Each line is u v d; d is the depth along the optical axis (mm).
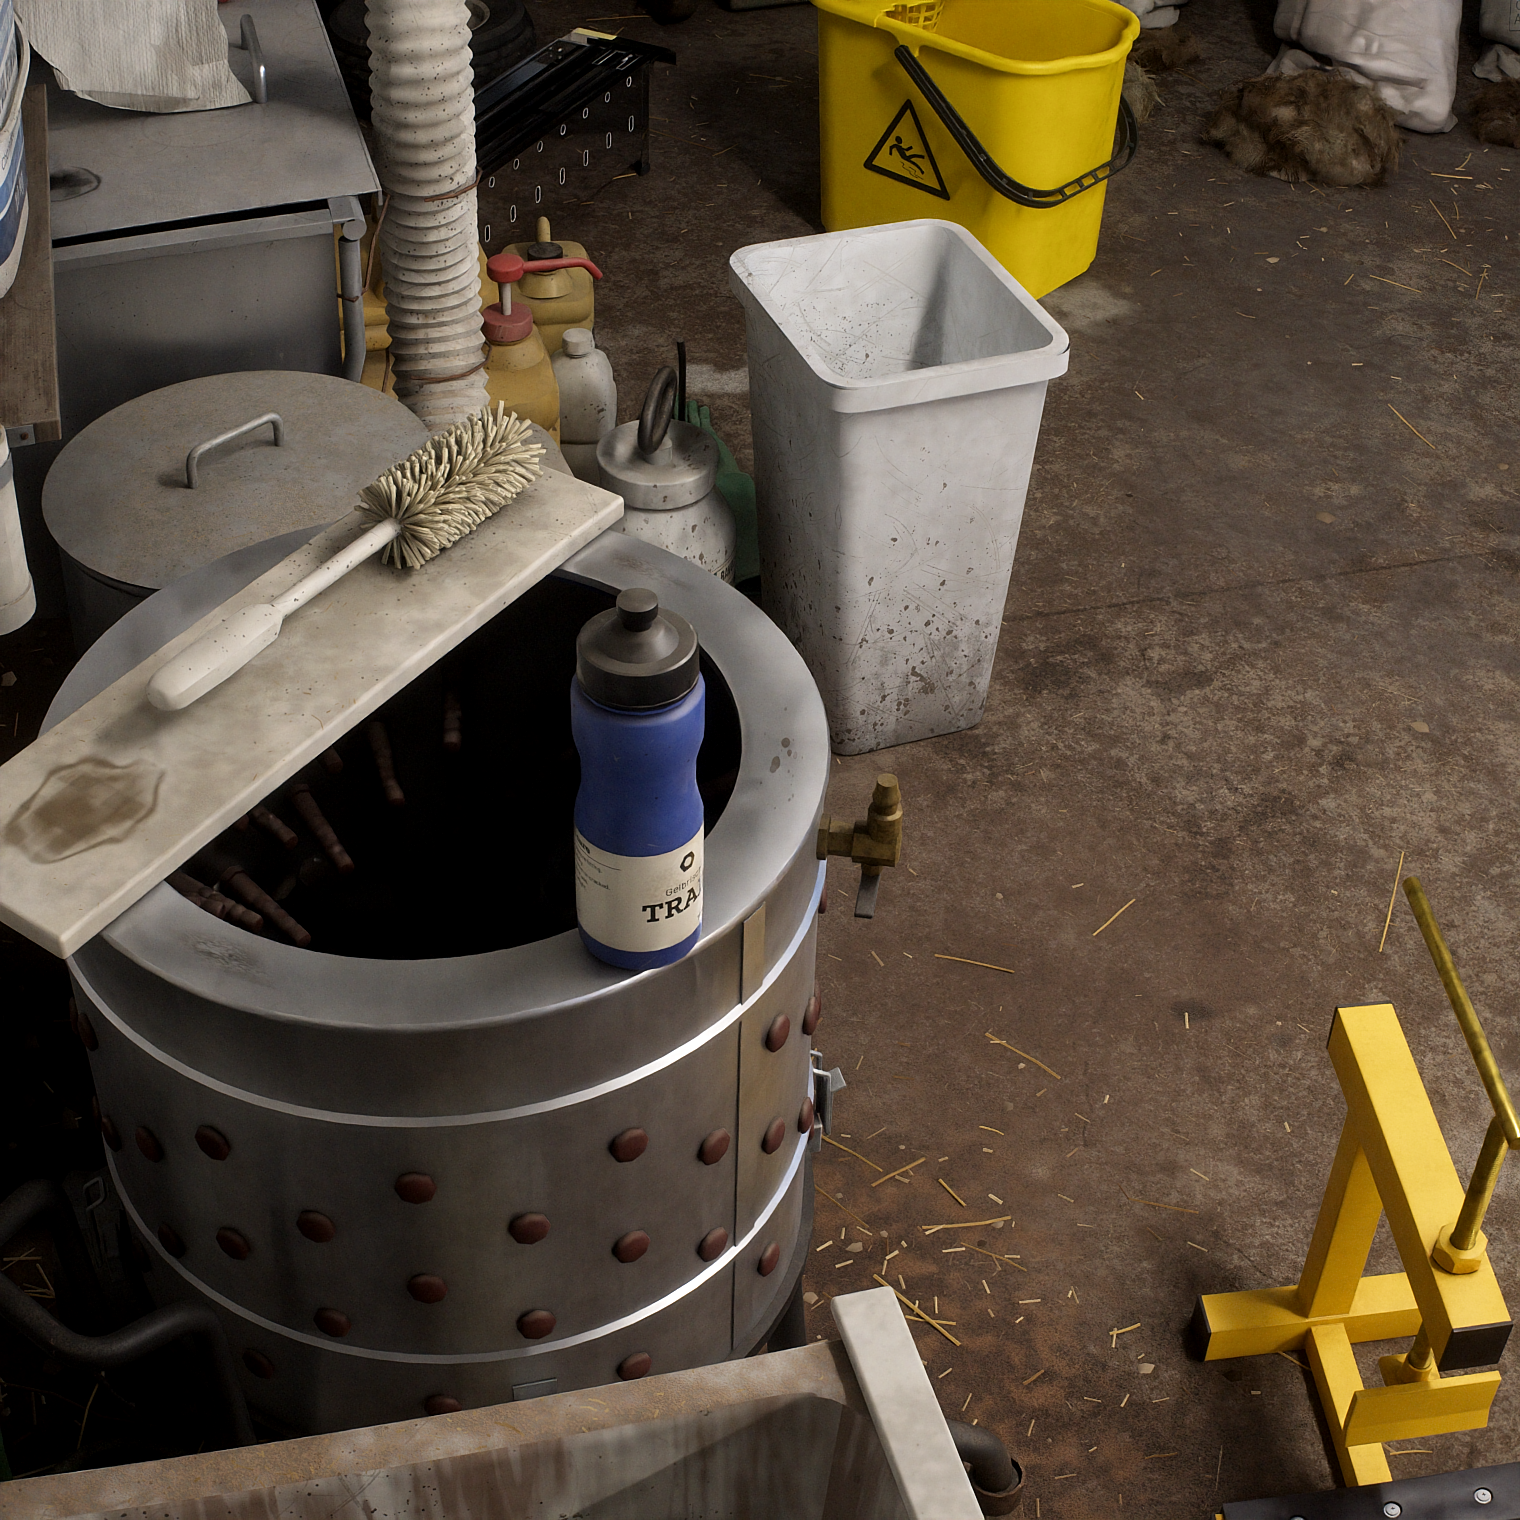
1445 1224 1948
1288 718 3026
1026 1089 2543
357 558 1651
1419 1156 2005
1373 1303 2272
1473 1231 1890
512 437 1730
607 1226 1556
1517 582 3271
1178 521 3349
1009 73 3509
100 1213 1865
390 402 2147
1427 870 2817
